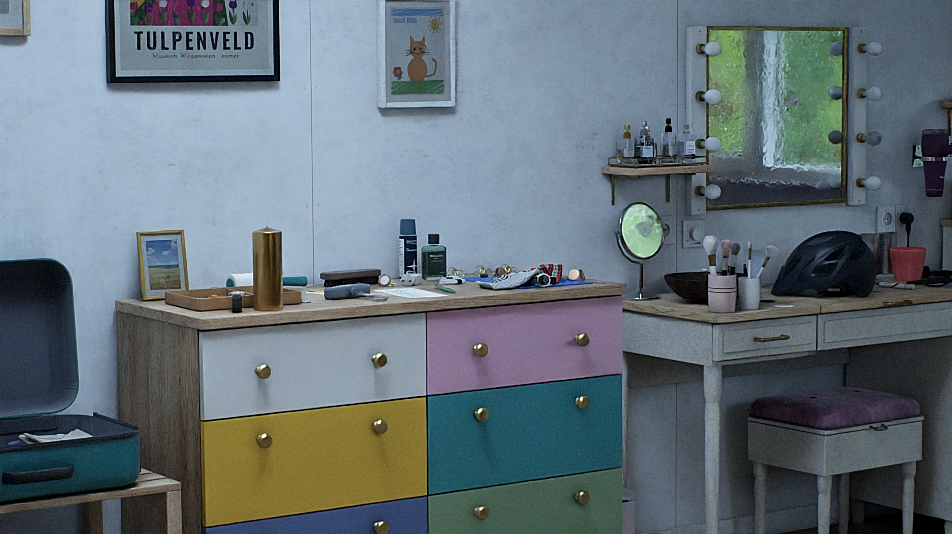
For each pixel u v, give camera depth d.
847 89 6.360
